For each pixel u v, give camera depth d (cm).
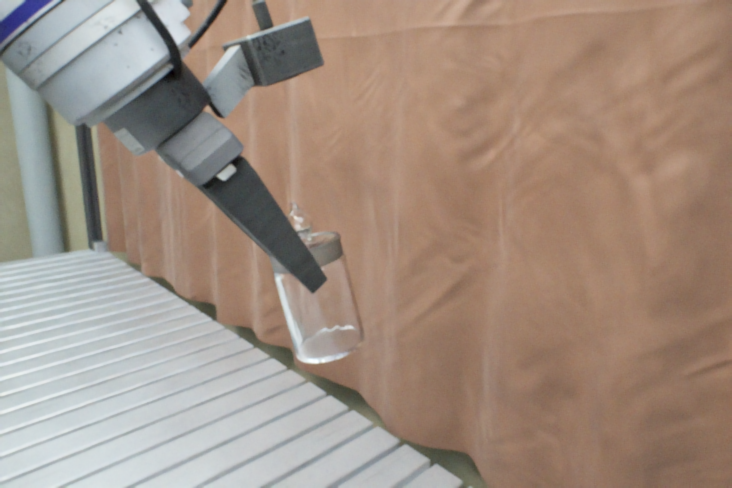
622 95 41.4
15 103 167.1
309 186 71.4
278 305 85.2
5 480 55.8
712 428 41.5
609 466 45.5
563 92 43.7
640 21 39.6
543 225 46.9
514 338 51.0
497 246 53.1
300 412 69.0
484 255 55.2
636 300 41.7
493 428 55.2
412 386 62.0
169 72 31.3
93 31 27.2
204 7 86.2
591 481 47.3
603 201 43.9
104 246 134.0
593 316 46.0
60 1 26.4
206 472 57.5
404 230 58.4
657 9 38.4
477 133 52.4
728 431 40.6
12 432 63.2
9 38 26.7
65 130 168.6
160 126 31.5
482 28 49.8
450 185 54.4
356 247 69.0
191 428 65.1
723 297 39.2
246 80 34.9
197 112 32.5
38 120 170.7
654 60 38.9
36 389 72.3
